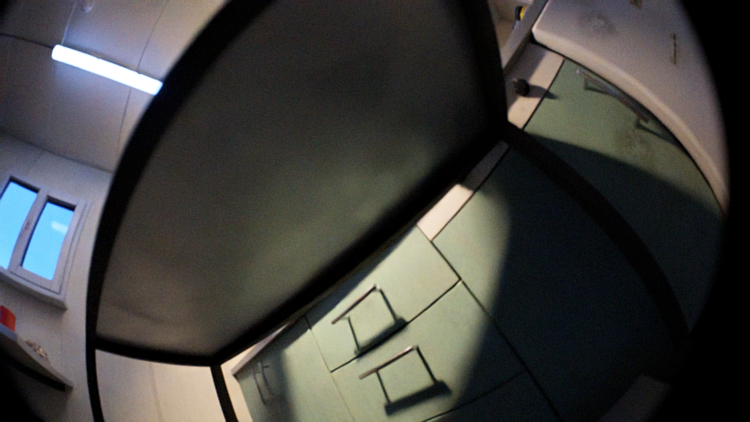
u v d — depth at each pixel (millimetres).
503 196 376
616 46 178
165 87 131
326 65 205
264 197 269
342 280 428
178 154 191
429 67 252
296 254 363
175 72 129
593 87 255
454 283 402
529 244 320
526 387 230
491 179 399
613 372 114
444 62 255
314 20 173
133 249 220
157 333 347
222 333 442
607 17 178
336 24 183
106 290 227
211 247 278
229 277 330
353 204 346
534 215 325
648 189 158
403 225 397
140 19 844
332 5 169
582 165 271
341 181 307
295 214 308
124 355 308
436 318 404
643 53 125
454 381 329
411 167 352
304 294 447
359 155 293
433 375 362
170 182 202
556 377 199
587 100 267
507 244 350
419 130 310
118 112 1101
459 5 208
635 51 141
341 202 332
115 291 237
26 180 536
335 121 248
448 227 442
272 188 267
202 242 267
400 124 290
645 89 140
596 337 175
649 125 156
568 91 298
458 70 272
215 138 201
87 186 1026
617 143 217
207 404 700
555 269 274
